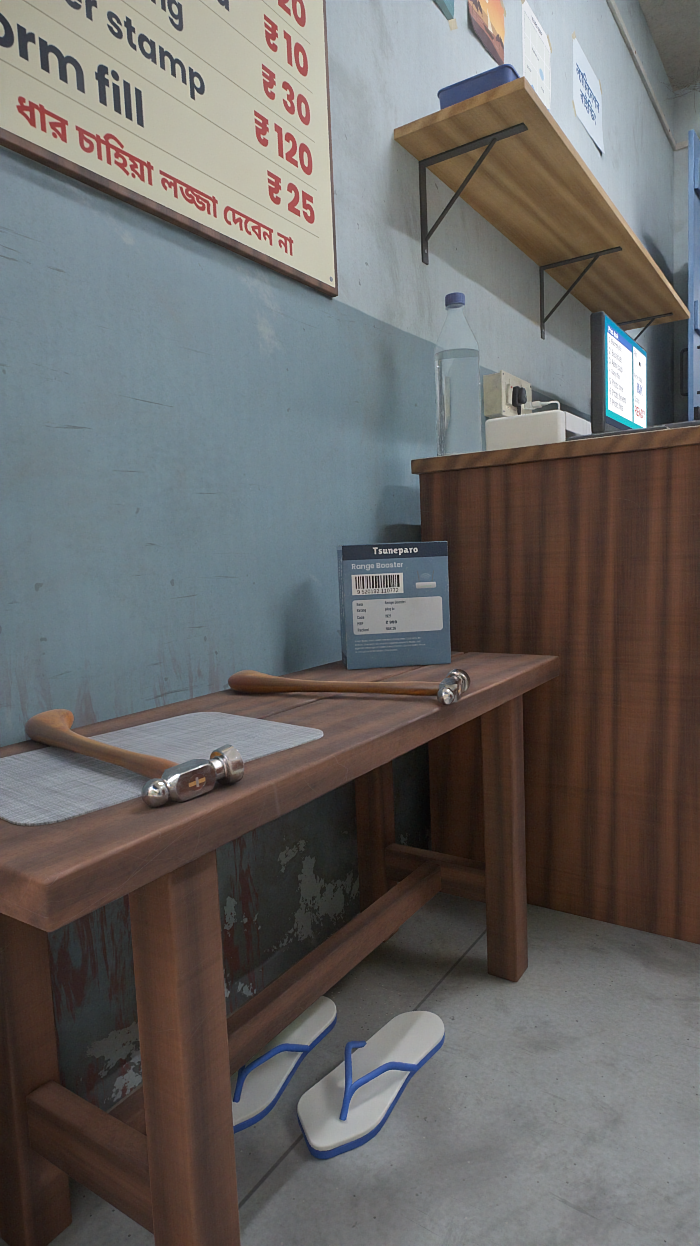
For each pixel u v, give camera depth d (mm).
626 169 2621
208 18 894
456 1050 886
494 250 1658
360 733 668
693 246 2567
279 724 709
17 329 709
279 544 1044
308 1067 867
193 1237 508
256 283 993
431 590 1037
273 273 1022
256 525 1002
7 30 682
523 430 1231
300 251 1052
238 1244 545
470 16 1518
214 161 907
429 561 1033
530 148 1332
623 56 2560
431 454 1422
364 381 1220
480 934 1148
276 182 1005
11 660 709
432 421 1424
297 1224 664
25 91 698
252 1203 688
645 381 2045
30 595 725
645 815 1117
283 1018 773
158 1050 507
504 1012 954
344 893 1197
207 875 511
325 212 1101
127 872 429
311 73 1066
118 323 807
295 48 1035
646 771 1110
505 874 1007
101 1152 576
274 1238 652
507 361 1733
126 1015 832
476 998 986
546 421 1209
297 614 1081
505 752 989
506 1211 669
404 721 708
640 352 1989
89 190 773
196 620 912
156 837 447
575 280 2011
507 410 1622
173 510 877
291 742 640
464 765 1278
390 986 1021
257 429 1000
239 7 939
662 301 2220
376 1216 669
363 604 1026
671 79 3196
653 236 3000
